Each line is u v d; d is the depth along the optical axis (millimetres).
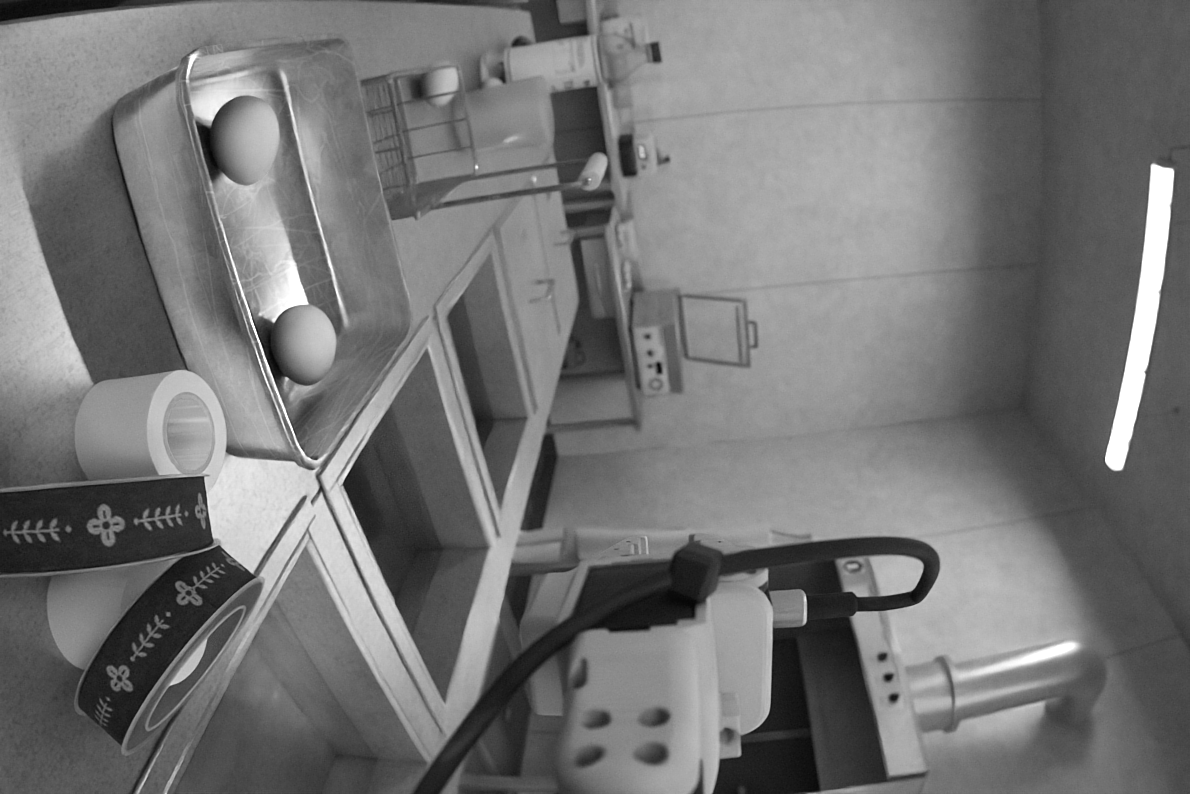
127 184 294
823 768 2417
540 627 175
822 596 189
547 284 1351
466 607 751
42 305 240
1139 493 3165
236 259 395
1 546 152
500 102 975
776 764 2521
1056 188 3843
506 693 121
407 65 712
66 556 160
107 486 174
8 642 194
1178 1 2193
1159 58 2476
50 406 241
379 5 636
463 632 716
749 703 172
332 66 449
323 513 476
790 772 2473
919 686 2406
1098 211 3380
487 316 1039
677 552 136
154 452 251
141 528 181
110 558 169
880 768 2355
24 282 229
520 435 1069
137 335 305
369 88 612
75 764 208
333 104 462
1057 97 3585
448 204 565
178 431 294
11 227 221
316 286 496
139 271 308
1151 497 3039
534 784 1962
